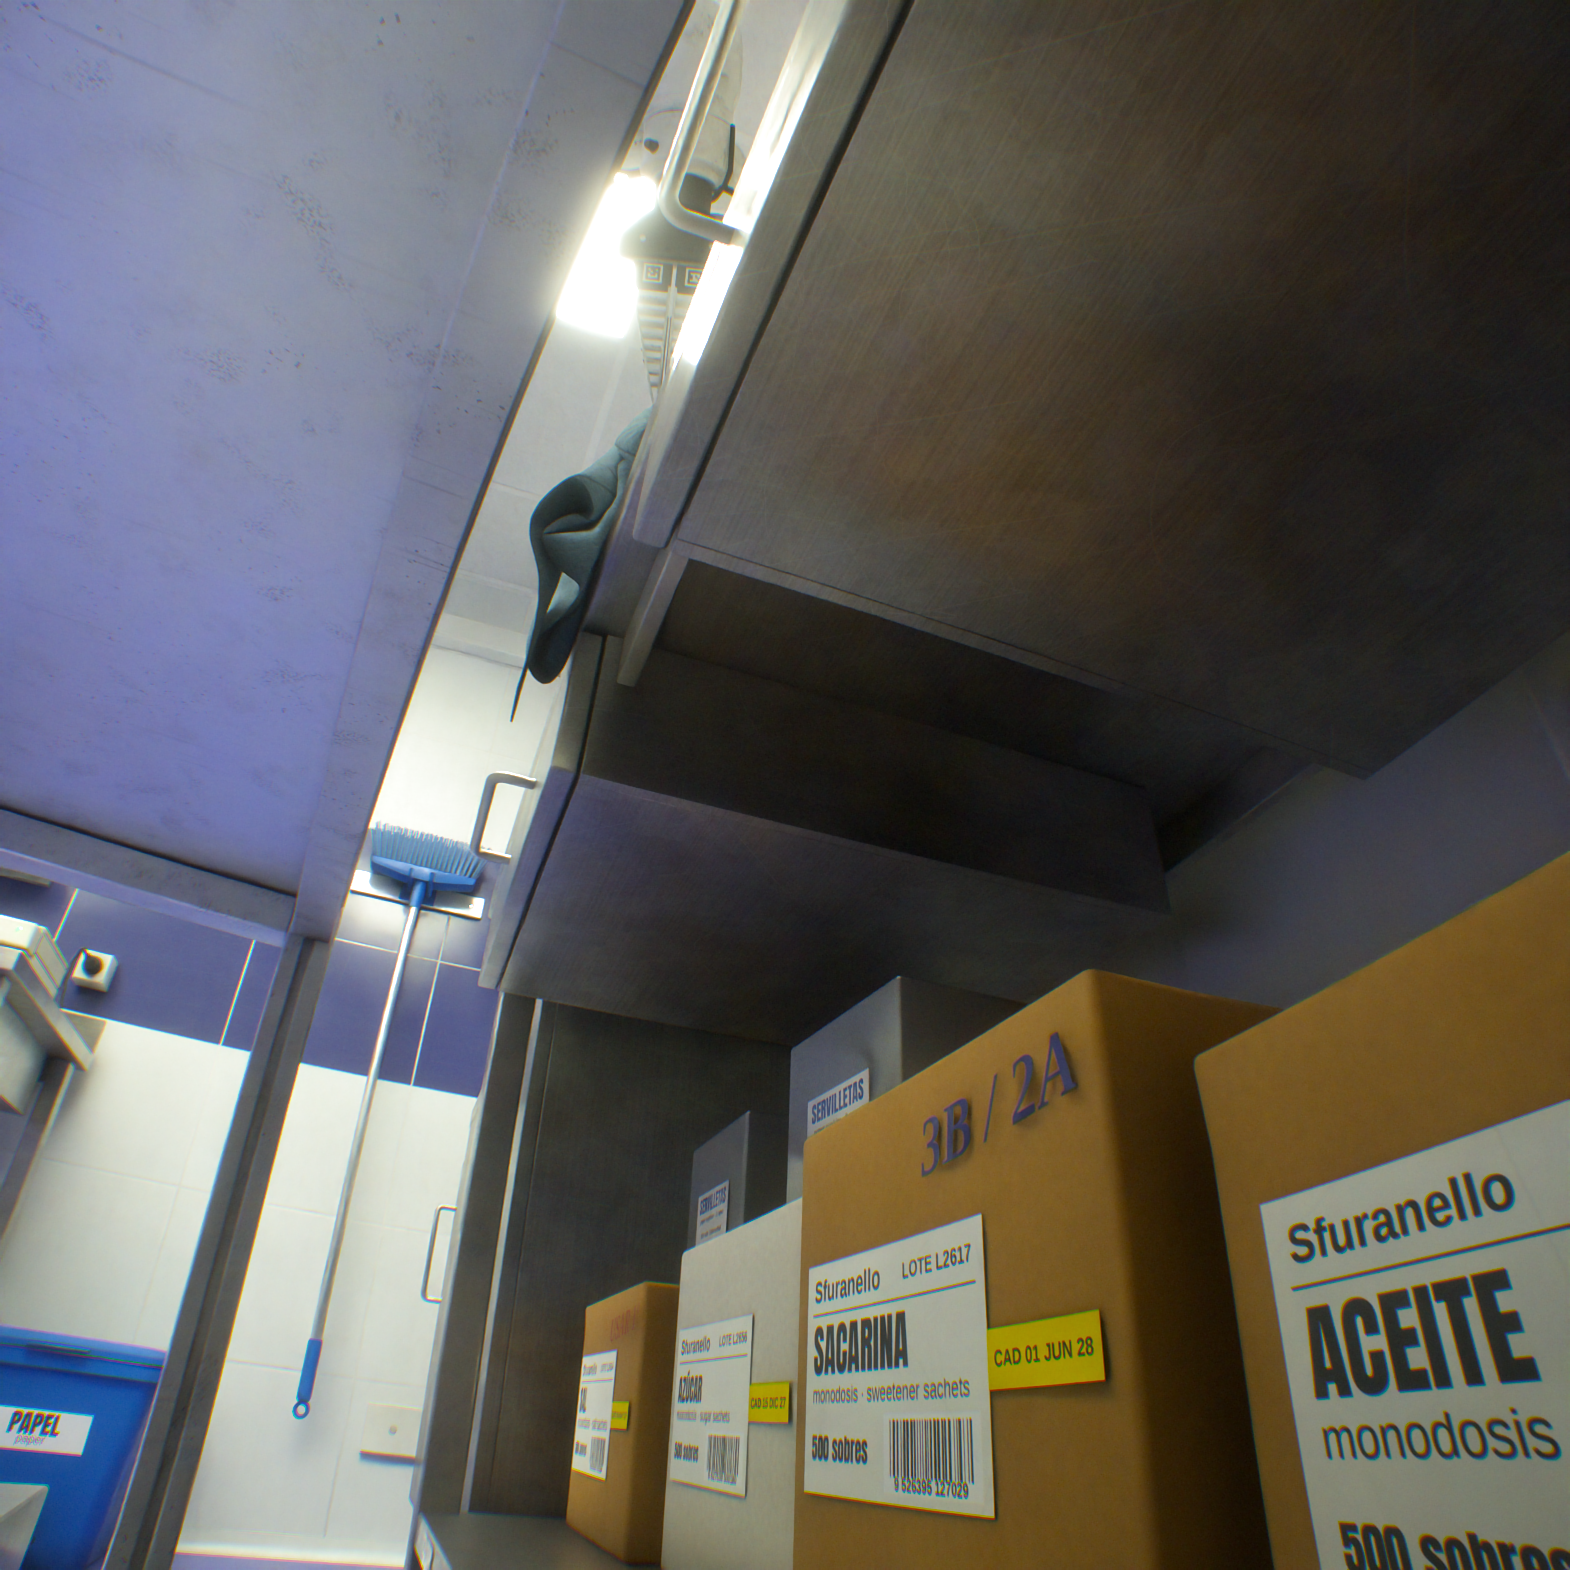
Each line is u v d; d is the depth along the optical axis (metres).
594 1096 1.155
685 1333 0.638
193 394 0.425
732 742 0.764
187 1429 0.583
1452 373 0.413
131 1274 1.773
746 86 1.939
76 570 0.516
